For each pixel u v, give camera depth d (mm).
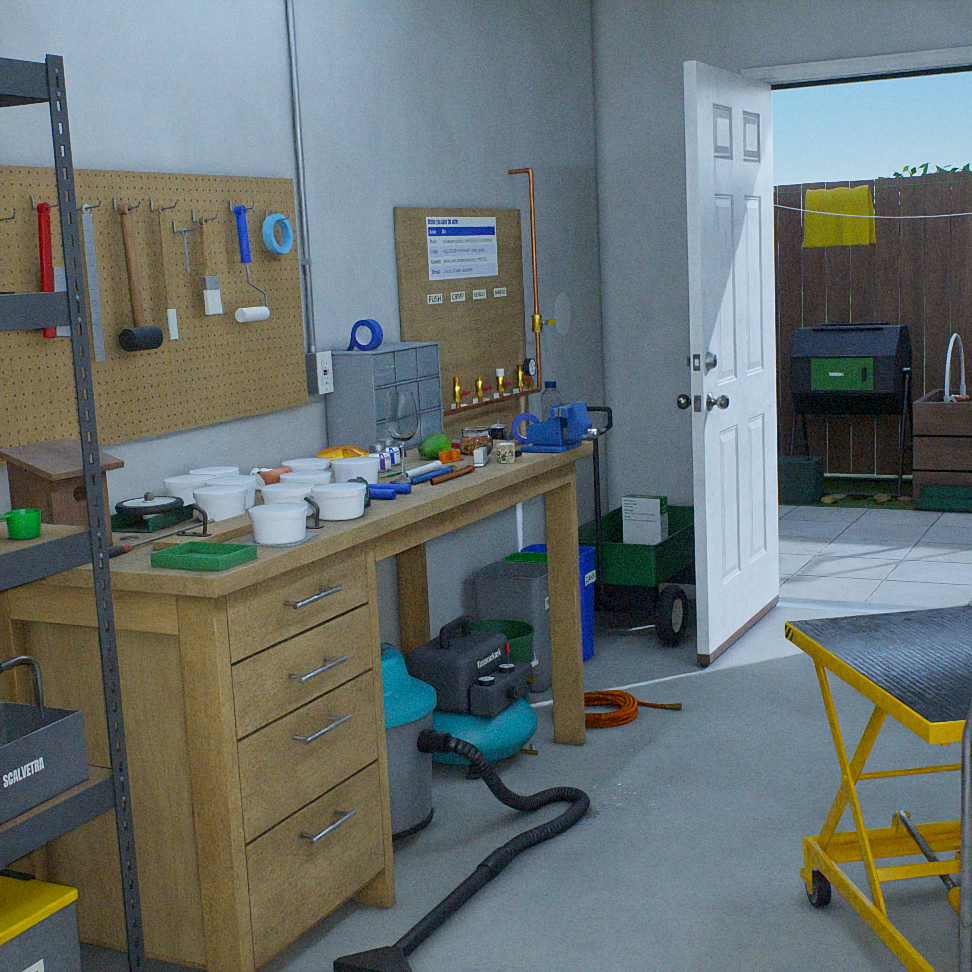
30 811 2428
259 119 3714
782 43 5379
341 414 4012
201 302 3480
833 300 8558
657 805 3753
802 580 6154
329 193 4022
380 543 3148
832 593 5904
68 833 2937
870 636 2963
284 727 2834
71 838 2935
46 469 2745
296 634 2885
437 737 3474
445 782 3990
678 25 5545
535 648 4729
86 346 2481
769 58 5410
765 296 5428
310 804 2930
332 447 3887
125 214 3170
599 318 5861
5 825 2371
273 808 2808
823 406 8189
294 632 2856
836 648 2890
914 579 6076
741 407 5185
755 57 5433
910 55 5166
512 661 4175
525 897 3254
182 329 3418
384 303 4312
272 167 3773
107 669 2554
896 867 2834
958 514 7429
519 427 5152
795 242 8603
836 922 3065
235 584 2607
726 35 5468
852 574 6219
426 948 3037
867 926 3041
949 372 8326
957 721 2430
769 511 5570
